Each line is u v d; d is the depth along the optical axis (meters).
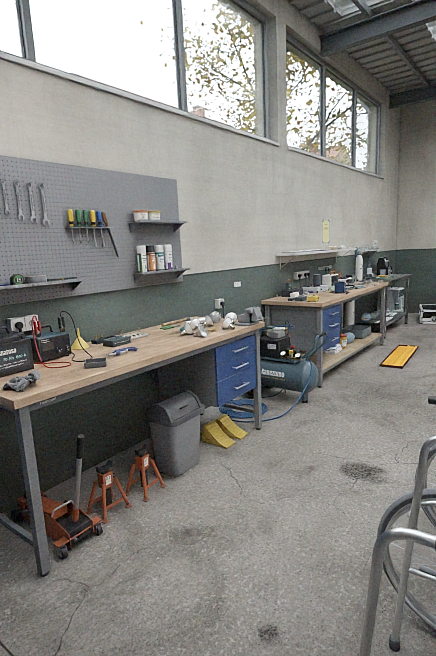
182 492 2.611
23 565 2.058
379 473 2.715
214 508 2.435
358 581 1.862
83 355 2.483
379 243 7.637
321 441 3.191
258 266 4.486
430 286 8.225
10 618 1.759
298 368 3.857
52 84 2.519
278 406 3.924
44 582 1.944
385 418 3.546
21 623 1.733
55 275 2.609
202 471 2.845
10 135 2.350
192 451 2.880
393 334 6.658
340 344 5.210
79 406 2.852
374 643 1.572
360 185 6.655
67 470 2.818
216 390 2.965
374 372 4.793
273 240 4.687
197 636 1.636
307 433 3.337
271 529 2.231
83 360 2.365
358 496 2.482
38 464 2.647
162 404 2.739
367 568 1.934
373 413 3.660
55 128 2.556
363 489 2.549
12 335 2.165
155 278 3.282
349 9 4.849
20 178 2.390
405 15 4.613
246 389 3.248
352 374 4.760
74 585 1.918
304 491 2.558
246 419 3.665
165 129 3.270
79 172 2.683
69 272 2.684
